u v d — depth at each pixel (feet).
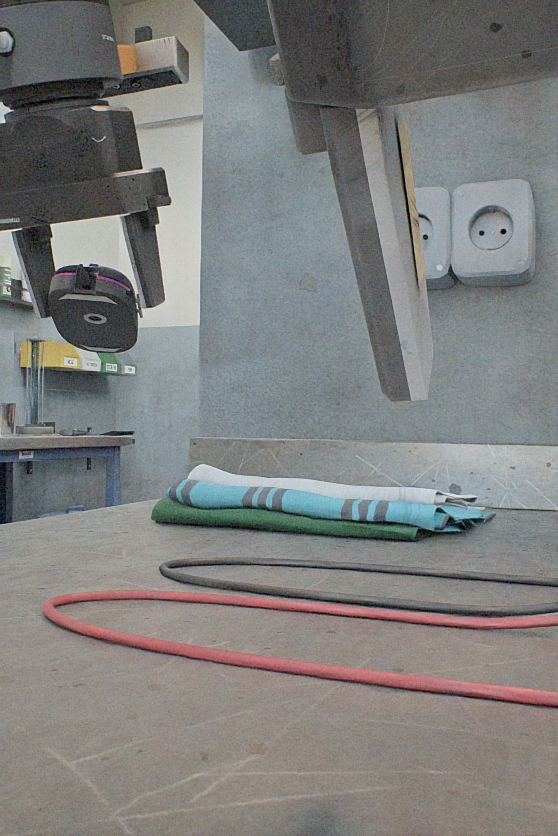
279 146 2.638
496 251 2.183
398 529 1.604
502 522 1.958
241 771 0.529
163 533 1.685
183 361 13.899
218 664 0.767
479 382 2.381
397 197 0.426
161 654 0.798
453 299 2.414
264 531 1.740
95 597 1.030
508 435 2.346
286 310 2.619
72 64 1.415
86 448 9.974
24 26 1.373
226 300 2.702
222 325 2.706
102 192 1.496
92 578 1.184
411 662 0.782
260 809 0.476
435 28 0.315
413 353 0.471
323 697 0.677
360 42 0.325
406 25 0.317
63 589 1.102
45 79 1.404
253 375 2.660
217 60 2.731
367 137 0.385
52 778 0.512
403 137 0.454
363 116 0.379
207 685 0.705
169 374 14.000
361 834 0.447
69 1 1.390
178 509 1.823
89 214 1.518
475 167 2.394
